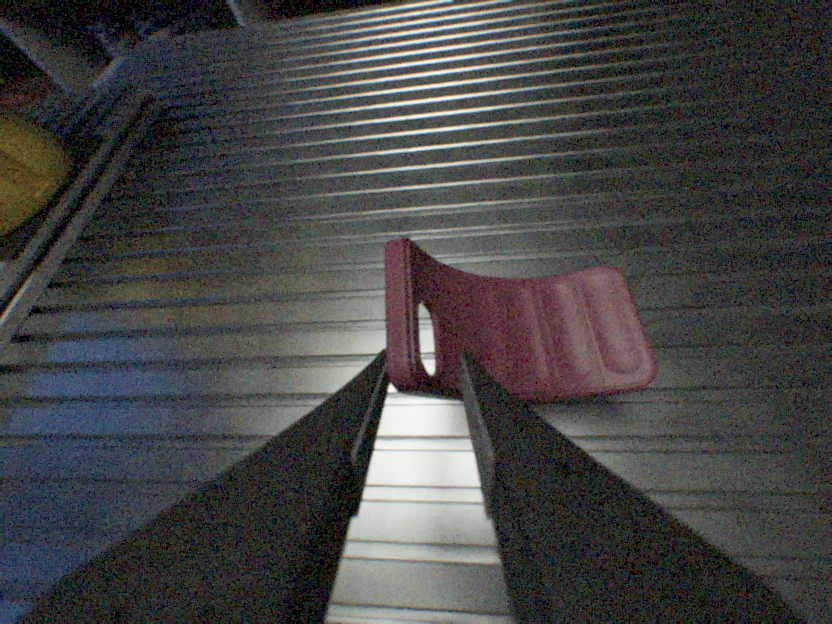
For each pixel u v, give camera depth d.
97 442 0.282
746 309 0.261
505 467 0.074
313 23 0.590
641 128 0.365
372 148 0.403
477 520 0.212
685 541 0.056
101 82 0.592
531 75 0.437
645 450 0.229
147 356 0.302
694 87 0.386
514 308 0.196
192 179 0.419
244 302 0.332
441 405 0.249
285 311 0.307
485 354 0.175
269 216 0.369
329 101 0.471
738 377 0.233
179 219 0.386
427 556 0.216
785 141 0.328
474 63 0.464
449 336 0.162
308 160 0.409
